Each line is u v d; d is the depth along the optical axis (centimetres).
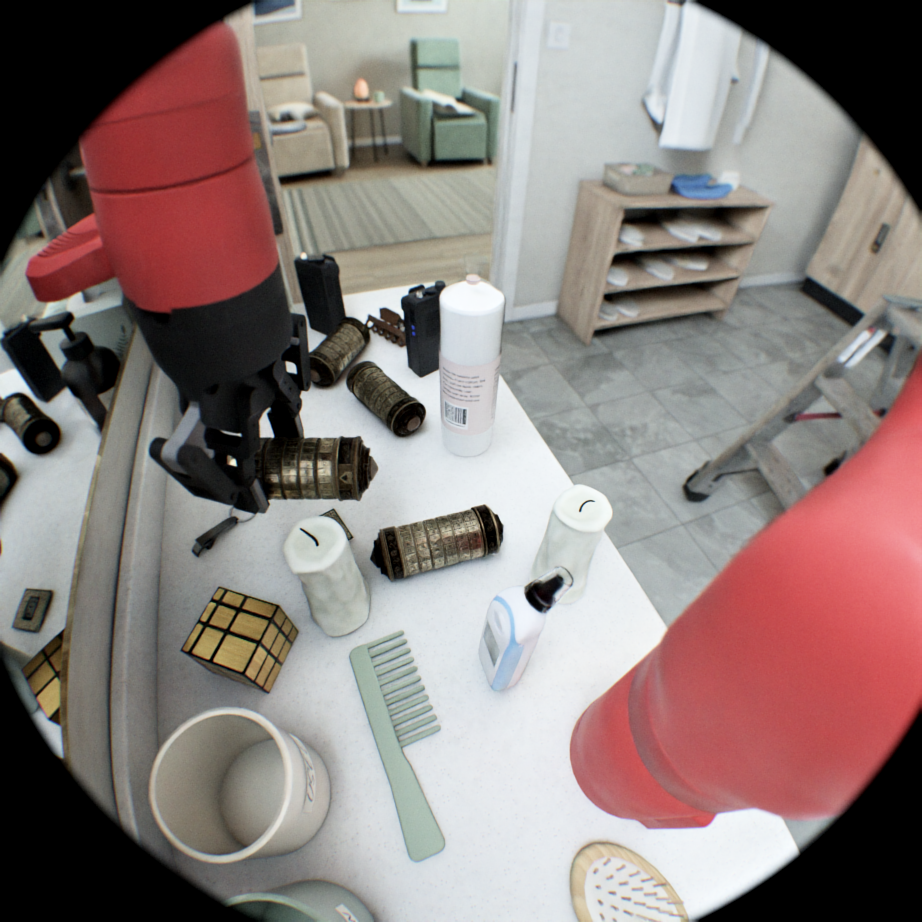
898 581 7.8
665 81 145.5
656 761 19.0
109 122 11.9
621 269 191.5
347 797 29.8
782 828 28.0
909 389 12.2
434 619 39.2
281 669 35.6
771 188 210.2
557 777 31.2
